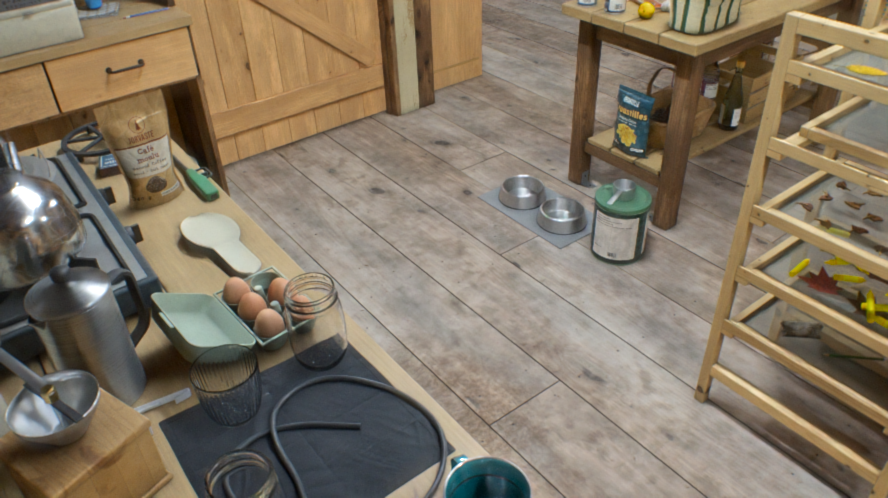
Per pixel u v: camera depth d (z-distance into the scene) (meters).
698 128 2.915
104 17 2.478
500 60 4.356
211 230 1.290
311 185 3.207
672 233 2.794
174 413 0.943
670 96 3.056
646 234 2.795
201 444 0.898
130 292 0.987
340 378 0.976
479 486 0.795
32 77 2.240
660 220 2.802
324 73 3.472
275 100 3.355
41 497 0.762
